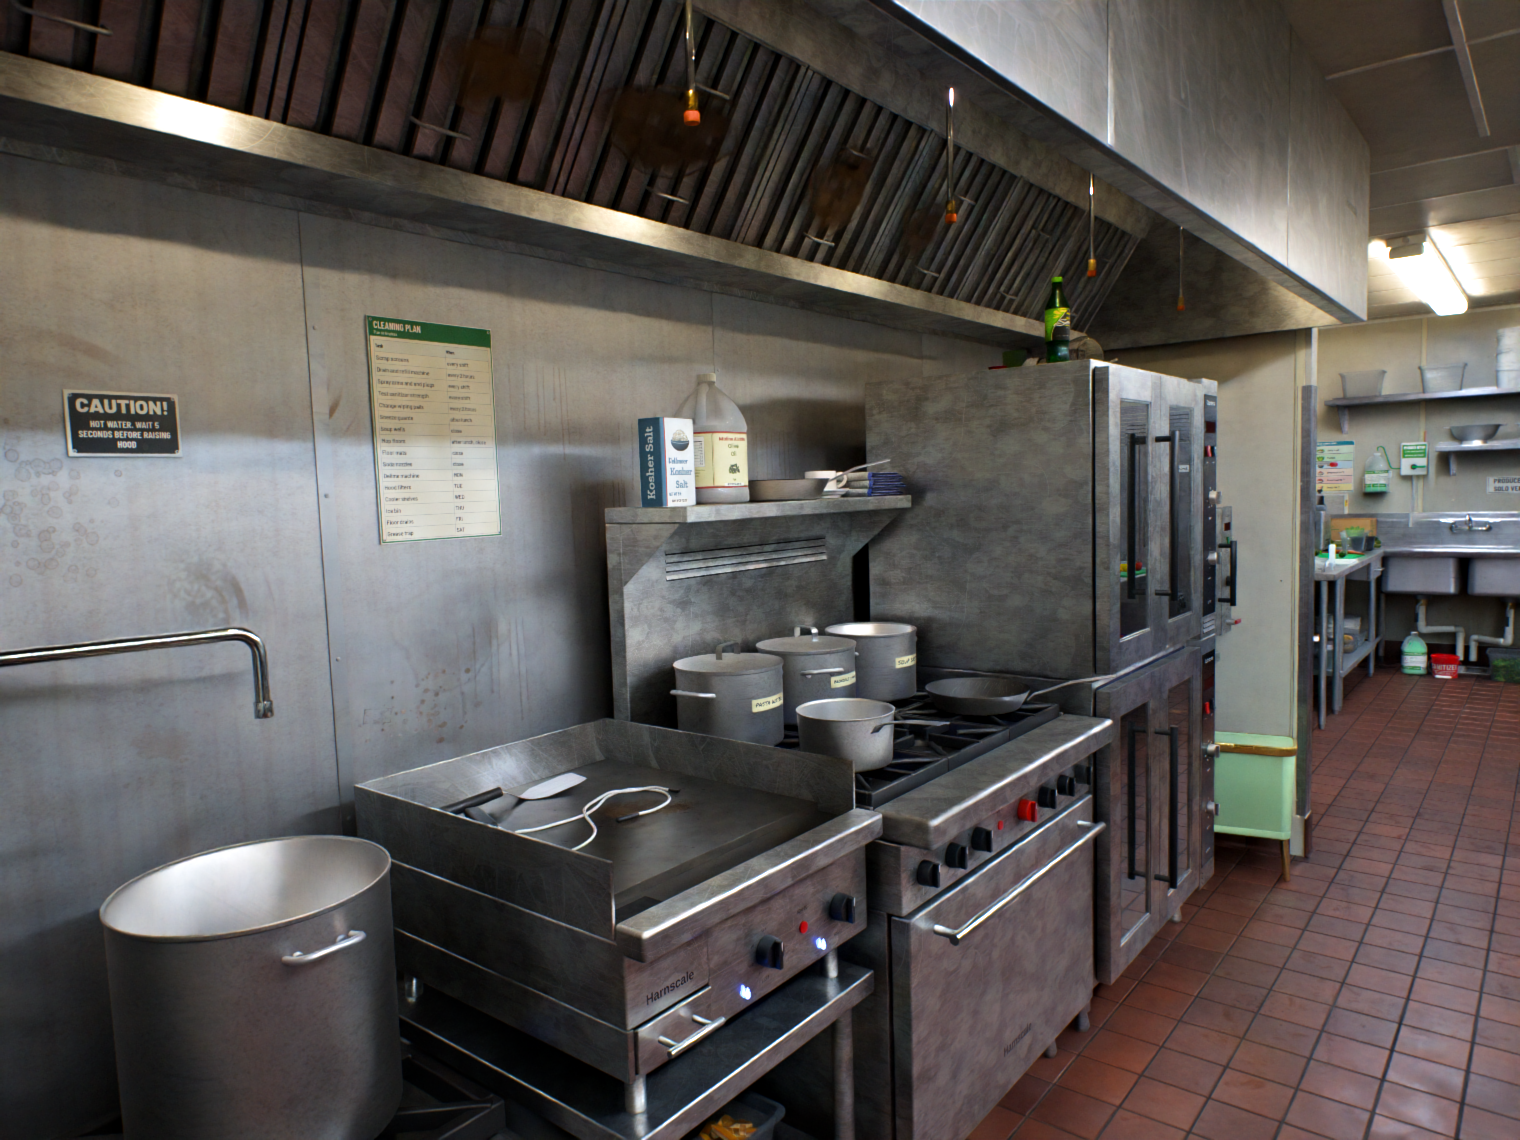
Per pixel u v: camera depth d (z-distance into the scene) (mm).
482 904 1561
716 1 1967
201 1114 1265
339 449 1845
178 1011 1253
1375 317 7519
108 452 1550
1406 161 3689
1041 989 2312
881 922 1863
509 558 2148
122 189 1558
